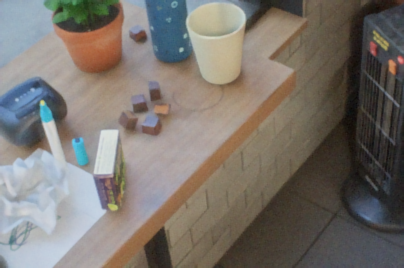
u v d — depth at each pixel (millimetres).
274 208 2226
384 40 1778
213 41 1122
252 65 1227
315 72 2132
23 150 1137
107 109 1184
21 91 1119
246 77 1207
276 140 2099
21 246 1007
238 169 1979
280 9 1956
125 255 1007
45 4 1132
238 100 1171
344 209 2199
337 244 2114
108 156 1010
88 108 1190
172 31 1200
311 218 2187
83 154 1090
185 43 1230
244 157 1979
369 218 2129
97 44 1195
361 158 2138
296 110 2129
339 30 2153
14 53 2874
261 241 2146
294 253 2106
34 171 1077
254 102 1164
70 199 1058
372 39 1830
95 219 1029
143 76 1233
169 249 1841
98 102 1198
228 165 1927
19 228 1030
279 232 2162
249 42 1868
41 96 1119
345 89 2372
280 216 2203
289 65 1979
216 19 1195
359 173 2186
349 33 2220
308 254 2100
